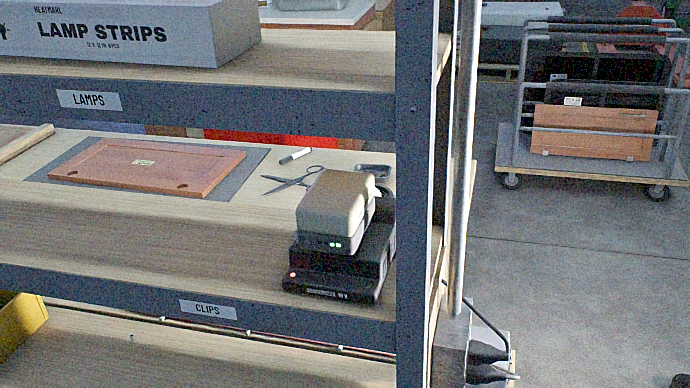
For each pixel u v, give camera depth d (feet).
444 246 2.924
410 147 1.953
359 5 11.200
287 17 10.592
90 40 2.315
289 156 6.199
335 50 2.333
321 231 2.342
